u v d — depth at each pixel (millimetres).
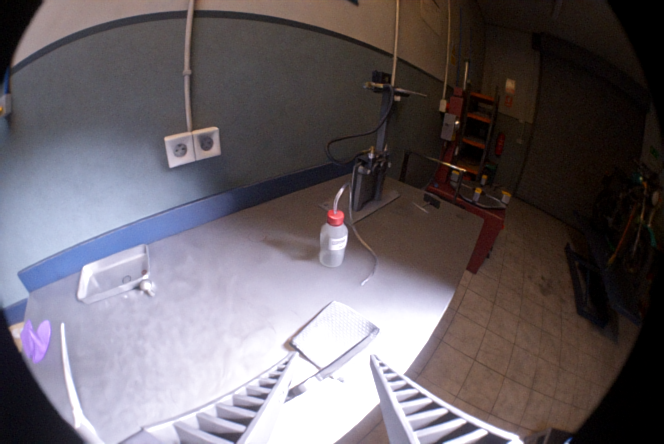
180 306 330
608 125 1069
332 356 286
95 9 128
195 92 455
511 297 1238
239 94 548
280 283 429
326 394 228
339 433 168
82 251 296
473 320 1132
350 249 543
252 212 666
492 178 3538
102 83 254
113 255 359
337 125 880
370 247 552
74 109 215
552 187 2456
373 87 561
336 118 860
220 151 537
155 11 263
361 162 649
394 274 466
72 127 227
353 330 327
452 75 1696
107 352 170
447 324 1144
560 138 2107
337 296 409
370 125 1040
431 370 864
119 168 370
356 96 889
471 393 654
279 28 525
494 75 2818
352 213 684
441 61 1407
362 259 511
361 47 785
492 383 660
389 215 699
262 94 599
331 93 786
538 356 669
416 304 387
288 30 548
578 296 887
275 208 698
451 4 1236
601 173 1439
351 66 795
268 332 322
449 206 779
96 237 333
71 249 265
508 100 2790
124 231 398
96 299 247
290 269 468
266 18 481
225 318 332
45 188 189
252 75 548
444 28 1270
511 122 2895
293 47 591
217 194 593
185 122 470
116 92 295
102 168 331
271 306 374
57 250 236
